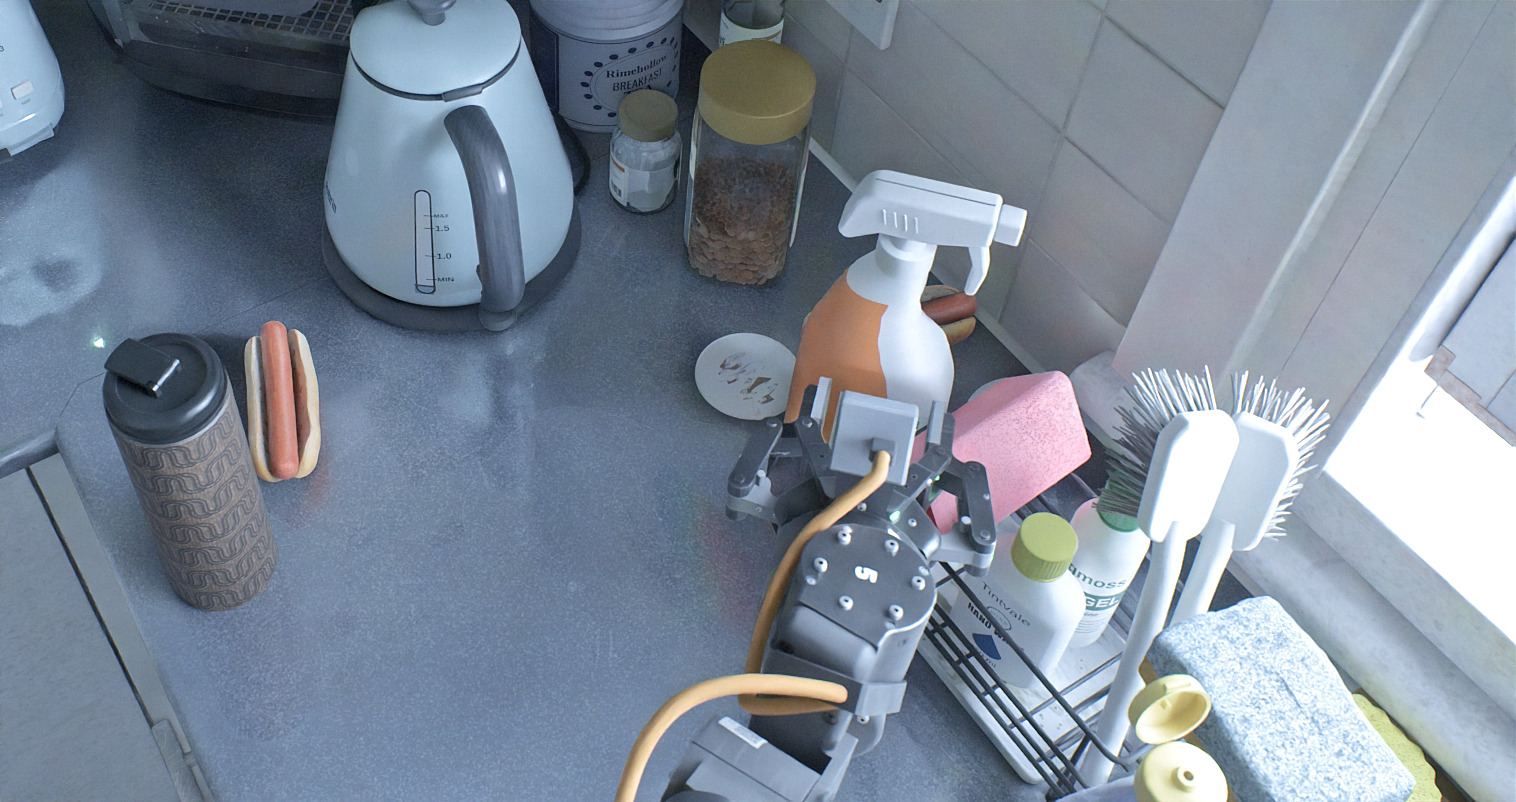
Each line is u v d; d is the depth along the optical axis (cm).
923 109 109.4
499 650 95.6
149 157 125.2
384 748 91.5
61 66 132.8
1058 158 98.4
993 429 87.5
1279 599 90.9
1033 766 88.0
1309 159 78.9
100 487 104.1
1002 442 87.8
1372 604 88.6
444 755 91.2
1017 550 84.1
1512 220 75.1
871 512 74.3
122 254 118.2
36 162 125.0
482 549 100.4
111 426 84.6
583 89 123.0
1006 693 87.5
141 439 83.3
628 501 102.7
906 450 71.3
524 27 135.3
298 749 91.6
